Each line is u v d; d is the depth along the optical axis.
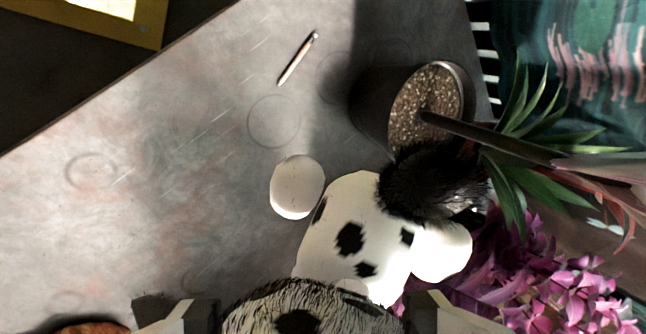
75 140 0.418
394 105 0.483
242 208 0.557
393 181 0.148
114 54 0.930
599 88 0.542
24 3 0.812
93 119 0.420
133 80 0.425
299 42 0.508
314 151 0.585
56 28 0.859
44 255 0.446
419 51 0.618
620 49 0.471
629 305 0.934
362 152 0.635
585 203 0.623
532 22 0.557
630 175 0.271
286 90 0.524
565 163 0.330
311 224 0.218
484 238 0.708
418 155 0.135
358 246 0.188
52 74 0.885
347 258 0.188
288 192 0.233
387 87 0.480
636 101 0.506
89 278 0.482
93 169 0.438
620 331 0.525
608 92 0.533
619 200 0.294
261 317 0.134
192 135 0.481
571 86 0.578
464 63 0.681
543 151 0.351
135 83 0.427
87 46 0.898
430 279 0.247
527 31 0.572
